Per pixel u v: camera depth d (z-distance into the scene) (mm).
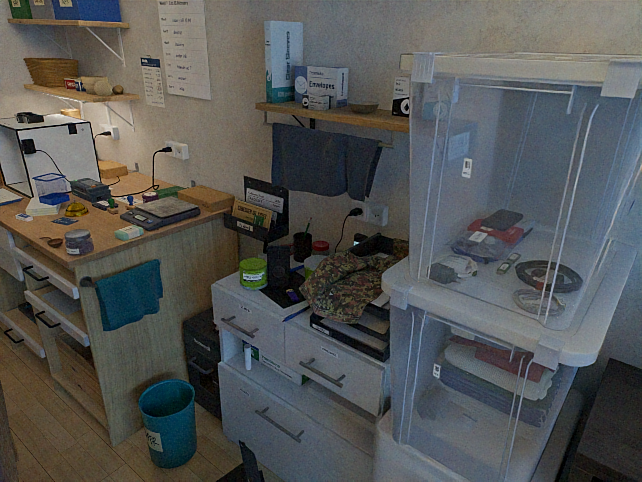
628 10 993
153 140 2276
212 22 1772
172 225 1773
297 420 1489
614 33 1019
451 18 1220
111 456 1801
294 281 1586
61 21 2020
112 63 2289
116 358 1734
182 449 1739
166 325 1878
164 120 2167
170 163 2246
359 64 1431
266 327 1438
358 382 1250
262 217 1807
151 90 2151
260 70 1695
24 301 2358
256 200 1905
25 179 2210
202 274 1956
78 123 2042
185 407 1852
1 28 2363
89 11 1981
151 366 1877
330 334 1295
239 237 2086
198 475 1731
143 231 1683
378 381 1201
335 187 1385
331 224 1710
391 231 1550
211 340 1777
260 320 1447
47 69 2329
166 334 1892
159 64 2053
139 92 2222
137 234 1663
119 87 2184
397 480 1144
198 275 1940
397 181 1475
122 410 1824
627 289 1158
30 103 2549
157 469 1752
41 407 2027
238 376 1641
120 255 1627
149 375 1882
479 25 1182
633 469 895
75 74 2437
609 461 909
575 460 936
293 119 1668
